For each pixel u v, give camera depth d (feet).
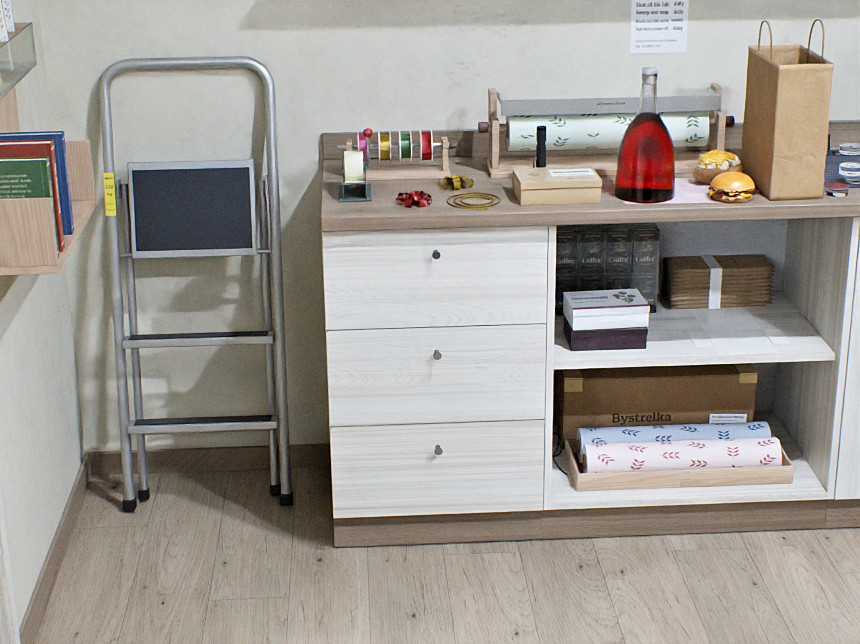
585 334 11.941
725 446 12.351
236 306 13.150
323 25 12.312
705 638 10.964
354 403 11.675
